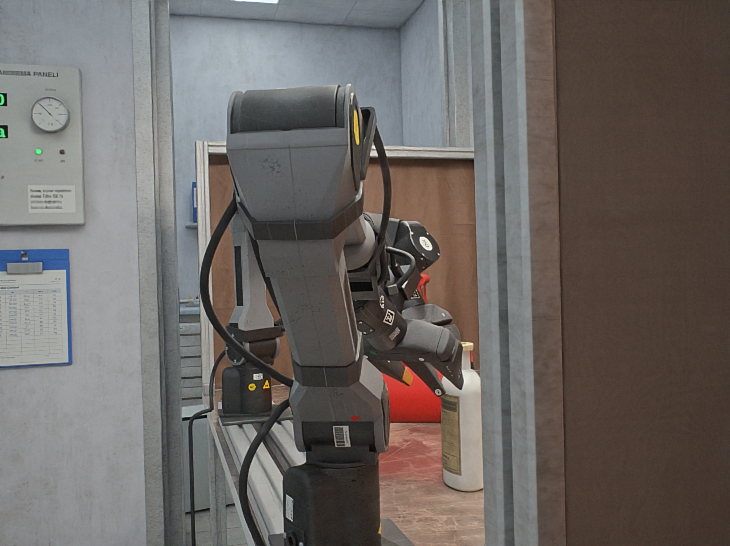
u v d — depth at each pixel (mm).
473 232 2002
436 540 766
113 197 1974
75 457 1944
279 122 442
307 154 438
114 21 1977
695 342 164
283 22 5841
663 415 163
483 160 201
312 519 583
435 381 943
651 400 162
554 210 182
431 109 5399
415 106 5762
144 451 1989
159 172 2129
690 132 164
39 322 1911
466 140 2254
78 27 1952
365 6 5562
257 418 1211
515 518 188
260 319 1252
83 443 1949
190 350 5047
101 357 1963
